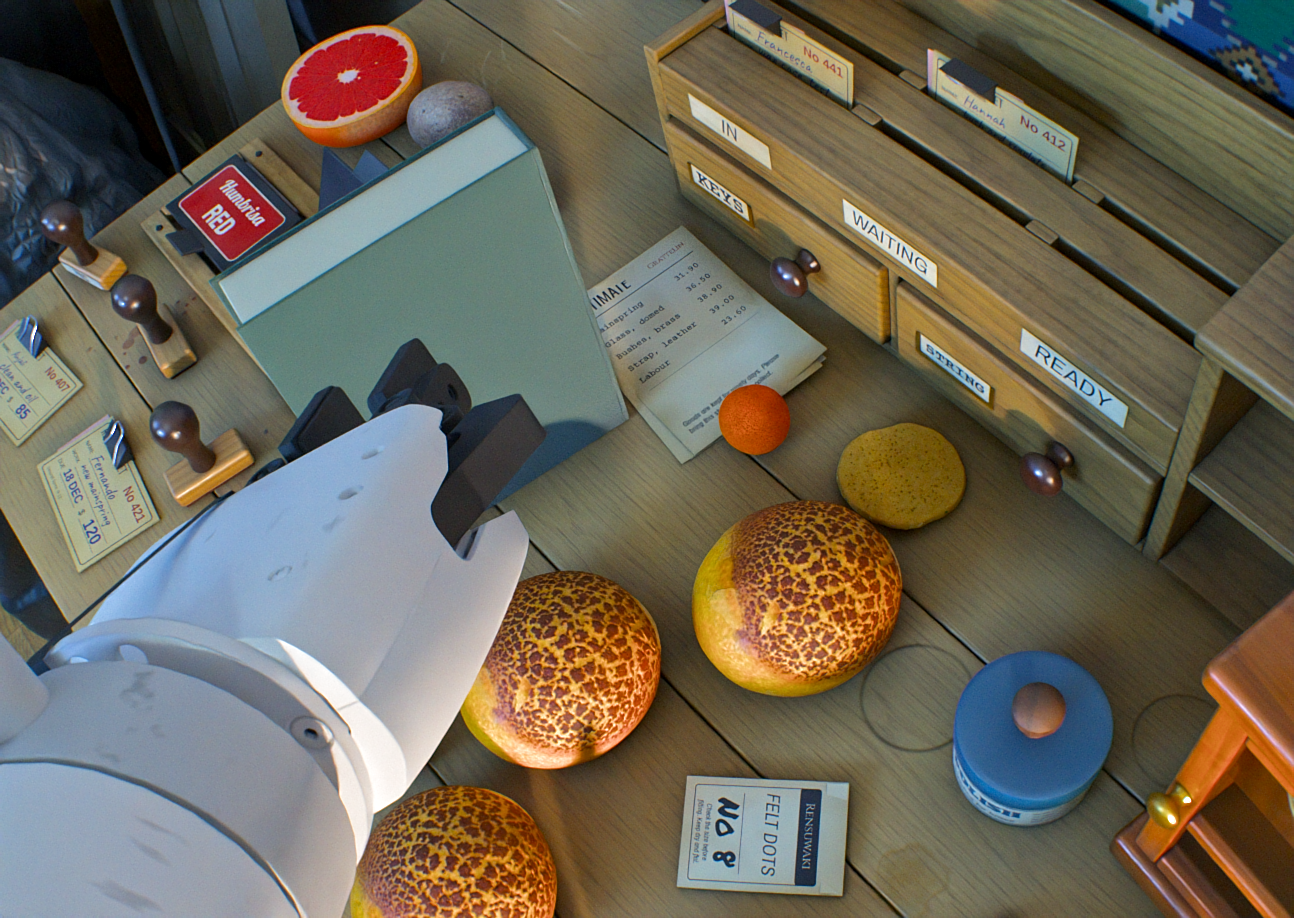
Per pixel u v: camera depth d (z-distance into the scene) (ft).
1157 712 2.254
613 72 3.281
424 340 2.244
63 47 4.926
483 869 2.114
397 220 2.054
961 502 2.529
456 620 0.914
